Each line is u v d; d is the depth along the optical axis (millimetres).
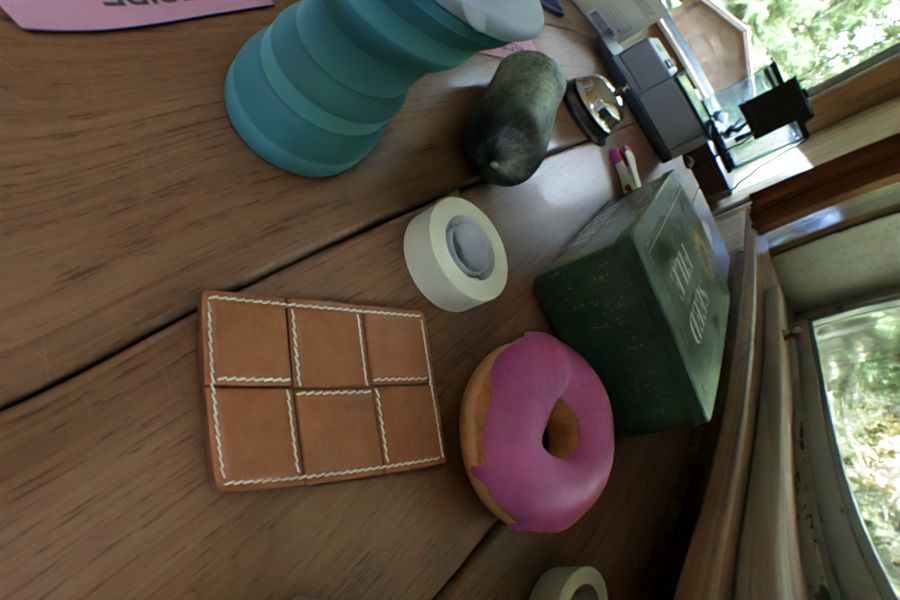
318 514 169
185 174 174
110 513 119
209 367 153
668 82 593
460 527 212
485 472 203
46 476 111
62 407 119
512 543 230
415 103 291
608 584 274
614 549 290
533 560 236
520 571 227
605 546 284
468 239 264
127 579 116
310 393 176
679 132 620
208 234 175
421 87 302
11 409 111
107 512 118
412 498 200
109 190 149
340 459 175
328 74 173
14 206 125
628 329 281
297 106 182
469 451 213
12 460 108
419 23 143
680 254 321
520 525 207
